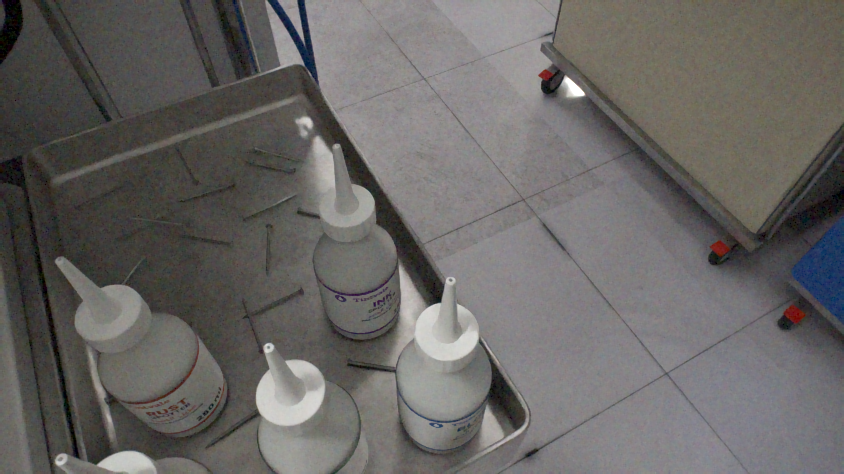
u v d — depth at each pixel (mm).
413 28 2158
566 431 1306
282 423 279
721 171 1439
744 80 1277
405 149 1804
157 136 559
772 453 1279
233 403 418
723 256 1504
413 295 470
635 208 1672
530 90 1962
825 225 1639
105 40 623
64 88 639
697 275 1543
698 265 1561
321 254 385
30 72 610
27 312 441
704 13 1300
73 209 519
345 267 376
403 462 395
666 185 1722
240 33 579
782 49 1174
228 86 557
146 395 341
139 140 553
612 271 1549
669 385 1368
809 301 1351
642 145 1626
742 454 1278
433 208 1670
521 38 2125
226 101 568
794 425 1315
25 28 577
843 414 1330
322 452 311
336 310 412
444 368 306
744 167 1372
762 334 1444
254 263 487
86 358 432
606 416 1325
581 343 1429
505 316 1471
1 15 559
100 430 399
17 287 446
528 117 1887
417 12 2215
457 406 332
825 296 1295
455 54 2071
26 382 393
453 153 1794
